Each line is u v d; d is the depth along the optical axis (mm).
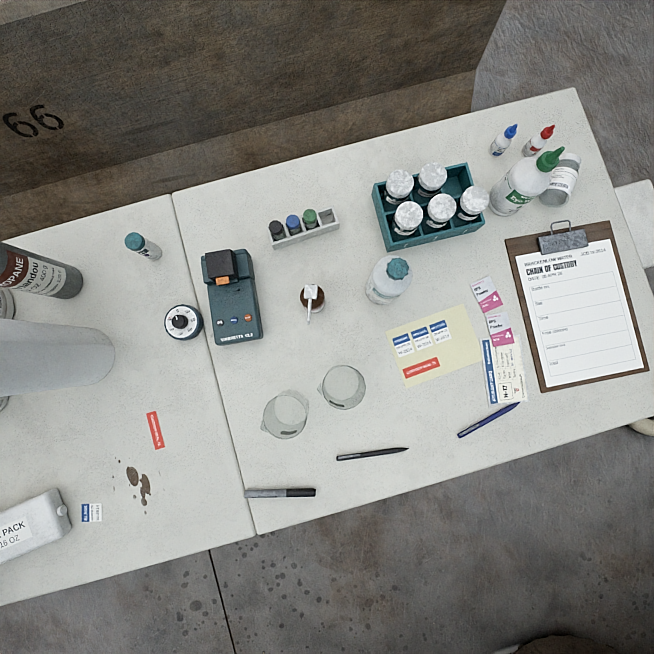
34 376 498
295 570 1340
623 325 677
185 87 946
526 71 1527
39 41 739
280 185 708
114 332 682
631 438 1383
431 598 1330
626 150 1493
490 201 689
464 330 680
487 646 1313
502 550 1345
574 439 663
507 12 1553
